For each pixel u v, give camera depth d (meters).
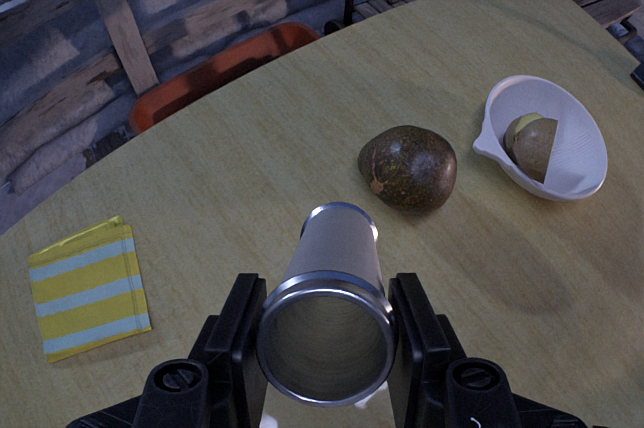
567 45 0.493
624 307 0.346
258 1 1.289
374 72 0.440
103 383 0.303
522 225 0.376
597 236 0.376
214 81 1.378
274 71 0.434
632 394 0.309
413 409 0.083
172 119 0.406
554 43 0.491
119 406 0.068
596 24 0.531
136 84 1.239
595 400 0.309
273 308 0.086
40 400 0.289
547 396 0.313
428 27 0.476
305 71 0.436
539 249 0.367
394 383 0.100
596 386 0.315
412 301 0.096
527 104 0.415
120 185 0.375
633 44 1.141
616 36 1.172
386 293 0.346
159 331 0.325
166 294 0.337
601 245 0.372
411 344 0.081
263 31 1.384
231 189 0.377
